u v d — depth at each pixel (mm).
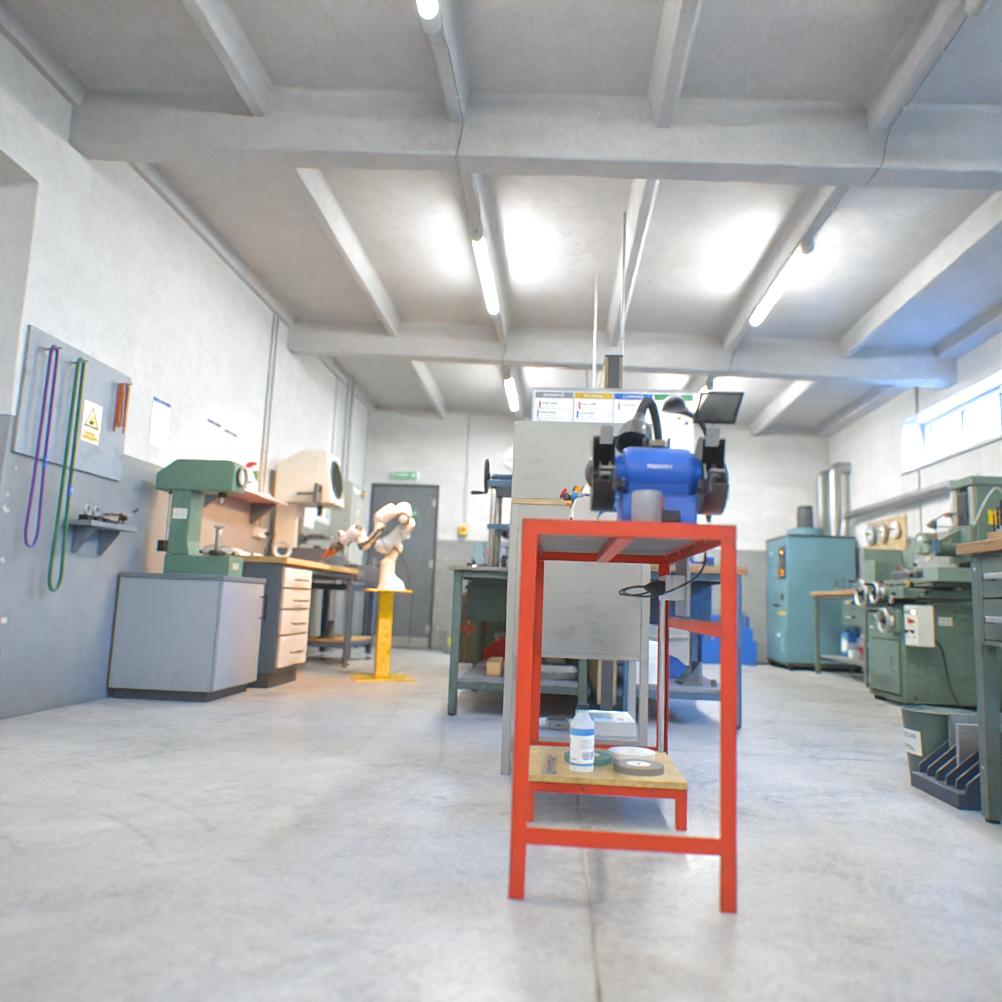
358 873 1689
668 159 3548
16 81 3386
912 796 2629
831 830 2174
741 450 9447
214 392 5400
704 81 3433
